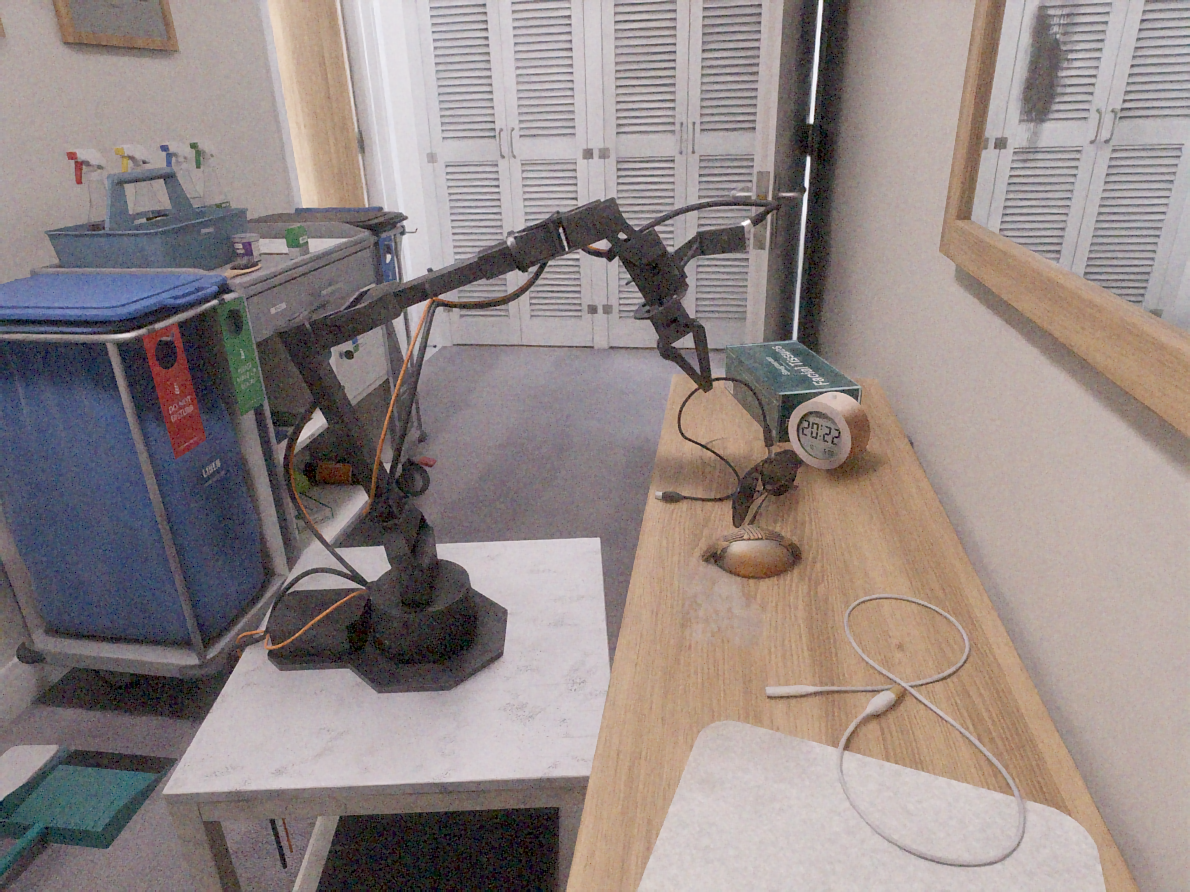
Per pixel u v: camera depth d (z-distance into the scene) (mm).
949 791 522
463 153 3911
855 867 474
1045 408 664
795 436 998
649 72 3622
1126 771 514
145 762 1613
